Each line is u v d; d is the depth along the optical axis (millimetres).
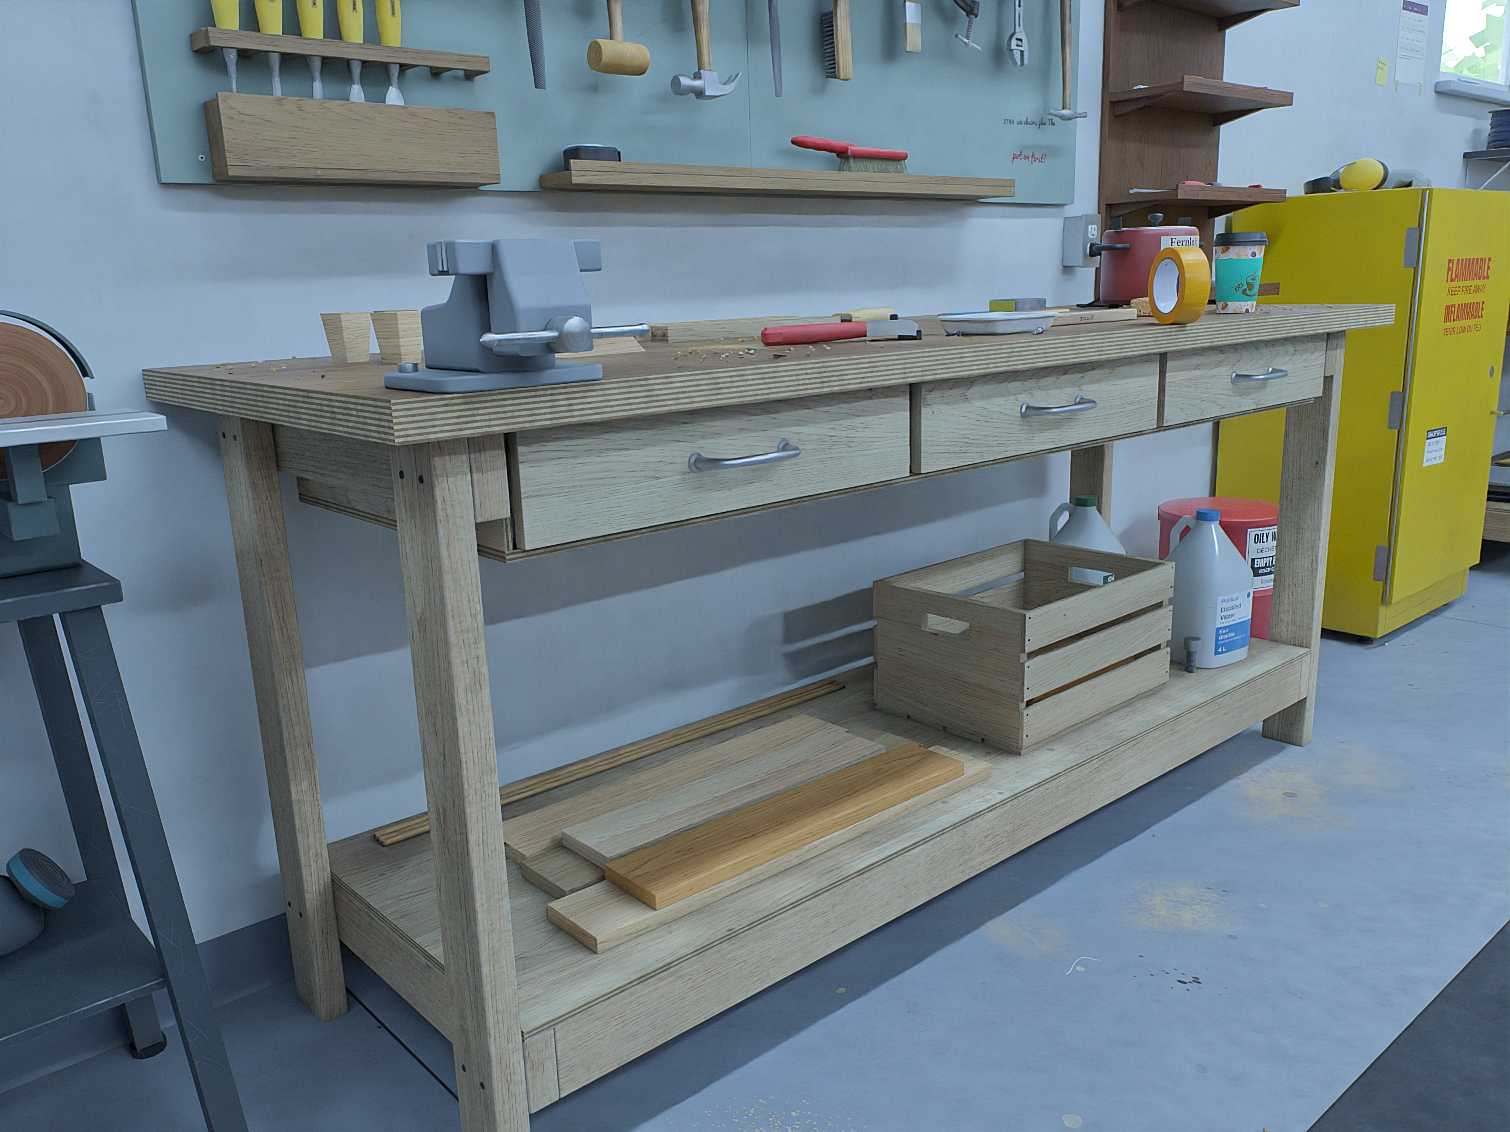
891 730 2057
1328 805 2207
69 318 1442
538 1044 1278
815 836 1615
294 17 1535
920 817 1727
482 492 1127
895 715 2124
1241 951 1750
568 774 1895
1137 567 2205
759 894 1527
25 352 1161
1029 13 2477
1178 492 3228
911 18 2186
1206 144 3002
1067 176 2650
